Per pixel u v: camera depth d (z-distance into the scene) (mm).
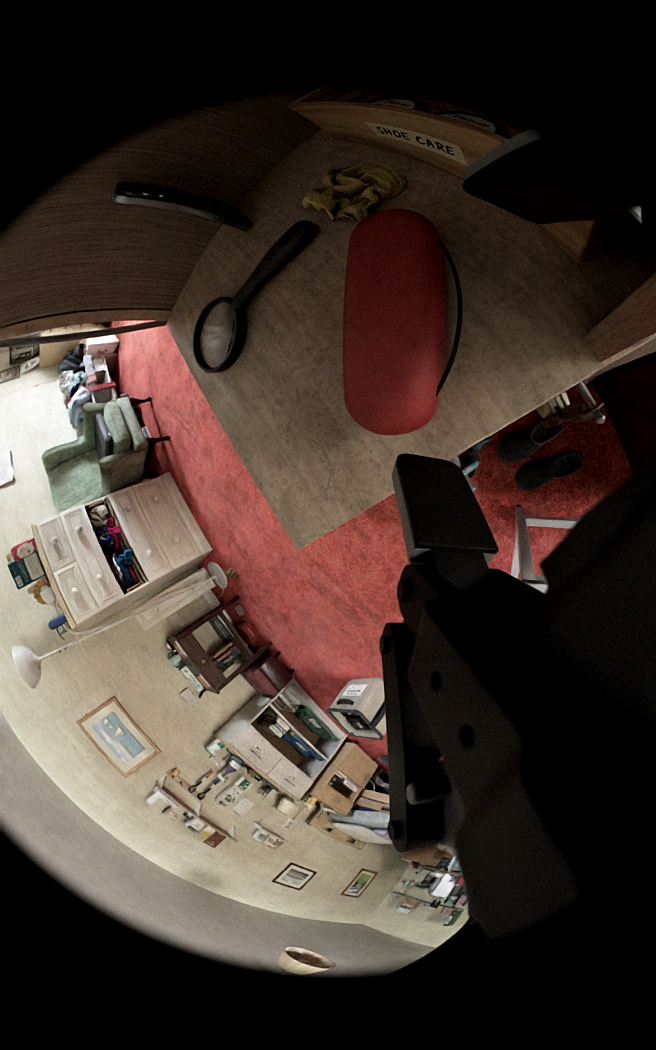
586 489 662
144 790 1100
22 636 1010
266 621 2006
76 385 1659
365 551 1248
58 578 1139
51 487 1466
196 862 858
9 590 1038
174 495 1967
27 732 668
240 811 1463
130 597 1577
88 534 1390
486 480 854
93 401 1716
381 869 1638
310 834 1640
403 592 56
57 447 1452
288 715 2266
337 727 2215
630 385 318
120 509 1622
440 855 1647
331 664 1775
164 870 601
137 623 1787
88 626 1385
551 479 677
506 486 822
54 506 1545
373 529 1181
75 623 1139
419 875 1559
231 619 2375
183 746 1544
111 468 1462
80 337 197
